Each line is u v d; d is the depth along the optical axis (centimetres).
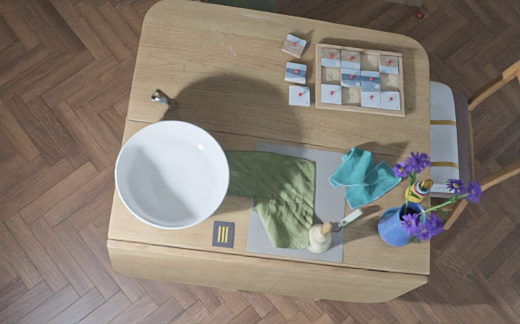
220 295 259.4
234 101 203.5
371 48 217.1
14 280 248.7
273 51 211.1
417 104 213.1
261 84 206.8
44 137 268.3
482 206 288.7
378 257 194.9
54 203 260.5
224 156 188.3
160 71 203.0
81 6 289.6
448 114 241.2
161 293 256.2
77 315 248.4
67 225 258.7
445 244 280.4
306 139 203.2
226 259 190.2
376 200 200.5
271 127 202.7
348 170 200.6
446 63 309.1
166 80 202.3
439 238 280.9
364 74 211.9
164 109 199.3
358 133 206.5
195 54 206.6
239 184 195.2
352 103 208.9
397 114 209.4
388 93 211.1
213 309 257.3
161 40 206.4
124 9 292.2
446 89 244.2
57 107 273.2
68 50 282.1
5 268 249.5
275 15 215.5
